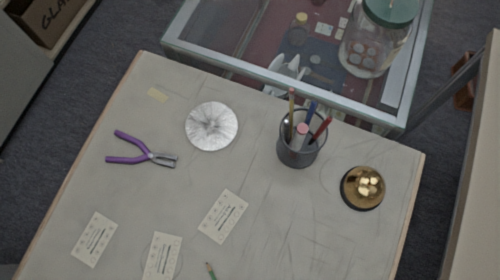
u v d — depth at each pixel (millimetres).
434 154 1639
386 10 516
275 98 688
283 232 602
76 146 1591
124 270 570
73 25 1697
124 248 582
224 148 650
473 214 626
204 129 658
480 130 686
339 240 600
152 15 1858
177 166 635
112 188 617
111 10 1864
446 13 1942
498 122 694
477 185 646
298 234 602
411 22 527
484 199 637
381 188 586
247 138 658
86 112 1651
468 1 1984
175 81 694
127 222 598
